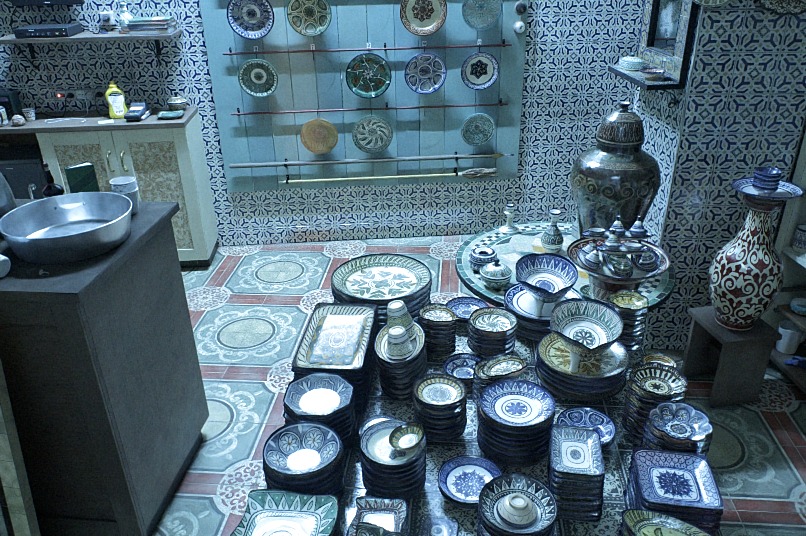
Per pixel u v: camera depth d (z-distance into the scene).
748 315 2.481
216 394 2.788
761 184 2.330
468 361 1.722
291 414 1.369
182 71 3.636
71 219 2.028
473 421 1.550
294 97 3.729
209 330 3.245
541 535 1.105
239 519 2.186
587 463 1.238
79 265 1.767
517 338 1.863
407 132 3.873
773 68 2.432
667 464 1.225
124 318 1.885
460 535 1.256
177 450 2.263
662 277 2.450
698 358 2.800
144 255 1.992
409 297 1.843
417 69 3.685
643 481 1.177
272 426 2.600
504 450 1.387
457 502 1.303
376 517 1.160
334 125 3.820
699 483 1.183
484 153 3.944
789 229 2.652
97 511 2.007
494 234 2.827
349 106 3.777
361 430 1.455
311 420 1.349
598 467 1.216
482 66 3.706
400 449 1.268
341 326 1.675
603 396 1.591
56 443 1.890
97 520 2.015
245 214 4.048
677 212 2.717
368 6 3.540
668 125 2.653
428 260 3.900
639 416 1.405
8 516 1.749
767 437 2.492
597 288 2.031
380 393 1.651
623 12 3.680
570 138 3.990
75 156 3.473
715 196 2.673
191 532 2.142
